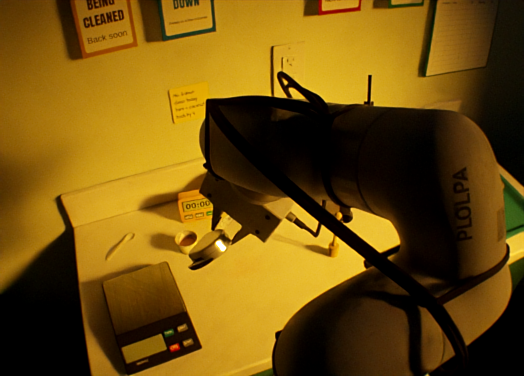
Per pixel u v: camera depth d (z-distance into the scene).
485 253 0.244
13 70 0.678
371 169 0.269
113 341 0.708
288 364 0.243
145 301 0.735
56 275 1.000
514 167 1.482
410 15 0.912
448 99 1.125
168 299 0.739
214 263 0.835
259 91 0.901
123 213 0.940
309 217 0.922
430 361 0.241
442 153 0.235
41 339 1.120
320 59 0.905
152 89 0.809
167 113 0.854
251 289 0.788
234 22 0.785
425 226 0.248
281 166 0.327
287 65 0.872
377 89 1.013
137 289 0.755
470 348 1.235
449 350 0.248
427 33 0.960
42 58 0.688
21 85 0.701
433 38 0.953
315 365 0.229
